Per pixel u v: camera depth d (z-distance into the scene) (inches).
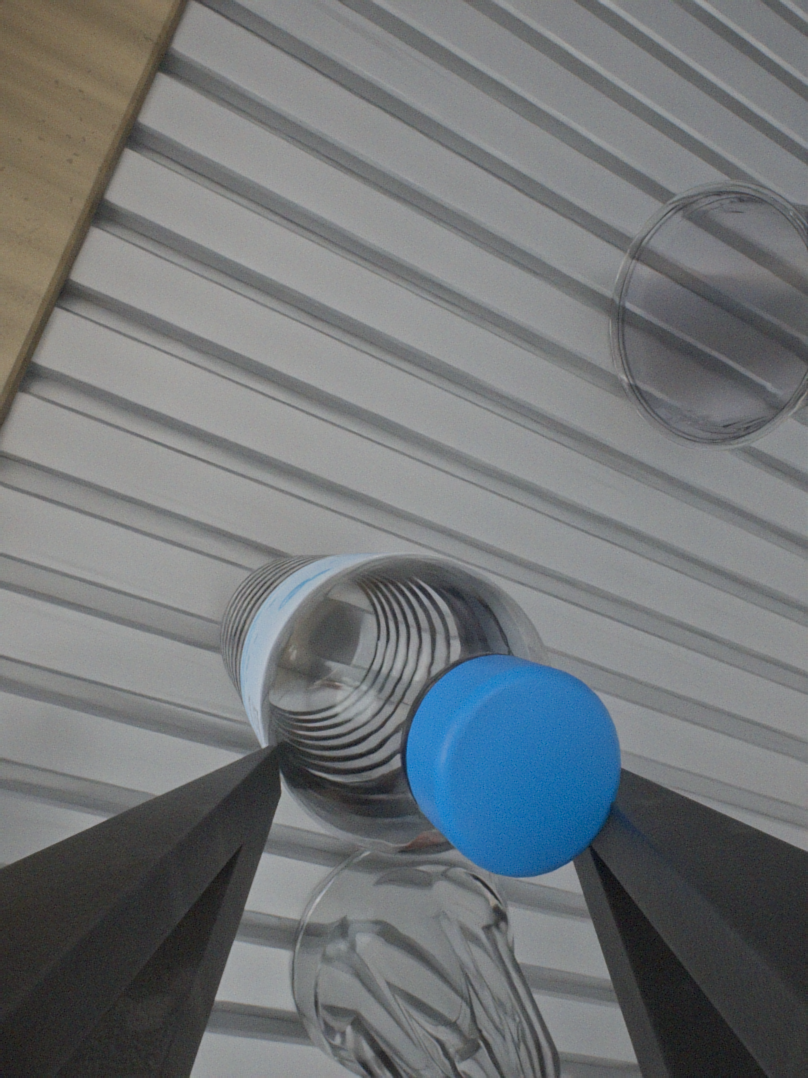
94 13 8.93
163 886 3.03
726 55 12.93
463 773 3.27
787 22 13.45
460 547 11.39
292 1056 9.81
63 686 9.41
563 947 11.28
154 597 9.38
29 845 8.81
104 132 8.93
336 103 10.41
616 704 11.74
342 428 10.32
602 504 11.76
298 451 10.08
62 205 8.75
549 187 11.64
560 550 11.47
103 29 8.96
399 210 10.70
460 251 11.02
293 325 10.11
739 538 12.71
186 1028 3.31
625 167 12.30
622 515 11.89
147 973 3.42
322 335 10.24
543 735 3.42
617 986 3.59
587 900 4.02
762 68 13.21
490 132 11.26
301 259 10.17
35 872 2.87
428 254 10.84
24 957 2.31
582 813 3.48
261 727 4.94
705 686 12.36
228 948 3.83
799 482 13.85
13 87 8.60
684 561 12.87
